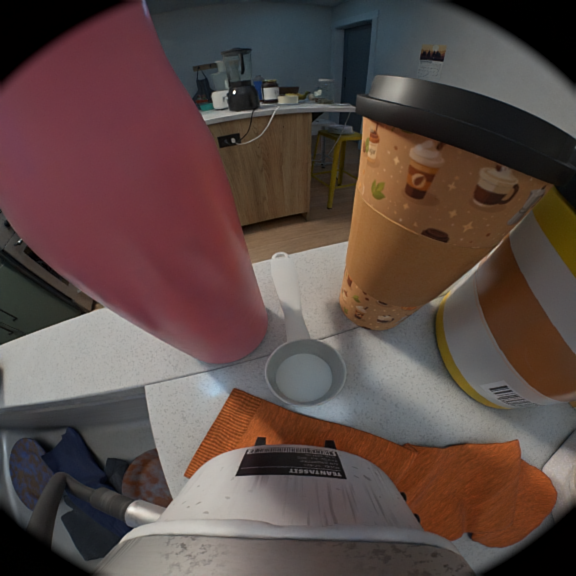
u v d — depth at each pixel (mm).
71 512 166
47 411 149
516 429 101
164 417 129
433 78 1071
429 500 84
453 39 626
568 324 50
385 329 160
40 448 232
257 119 852
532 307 68
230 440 119
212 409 133
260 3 977
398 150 50
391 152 53
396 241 77
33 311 739
